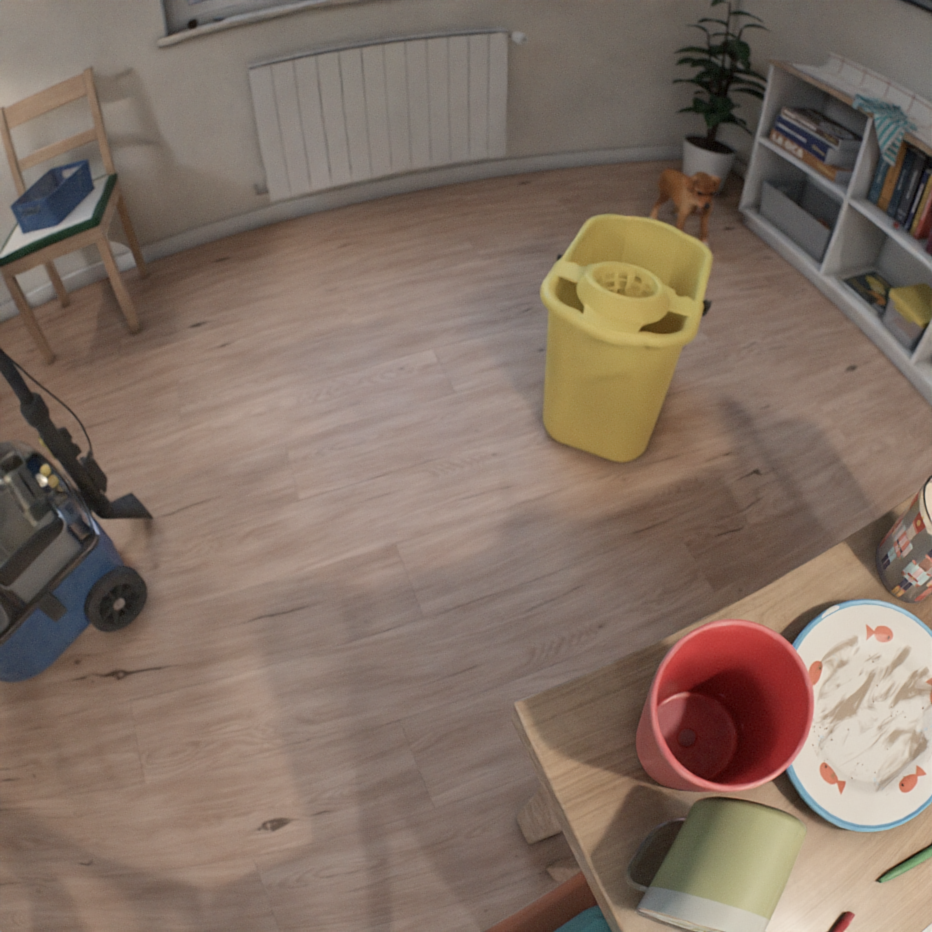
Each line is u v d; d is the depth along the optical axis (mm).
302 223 2248
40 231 1472
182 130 1816
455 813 973
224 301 1930
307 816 958
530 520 1384
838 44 1700
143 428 1567
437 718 1095
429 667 1163
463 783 1011
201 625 1204
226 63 1694
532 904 516
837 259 1908
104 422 1584
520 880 888
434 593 1269
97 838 864
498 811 975
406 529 1369
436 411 1595
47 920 705
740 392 1647
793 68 1636
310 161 2028
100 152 1719
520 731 407
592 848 331
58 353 1802
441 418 1580
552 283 1240
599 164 2606
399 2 1750
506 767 1031
